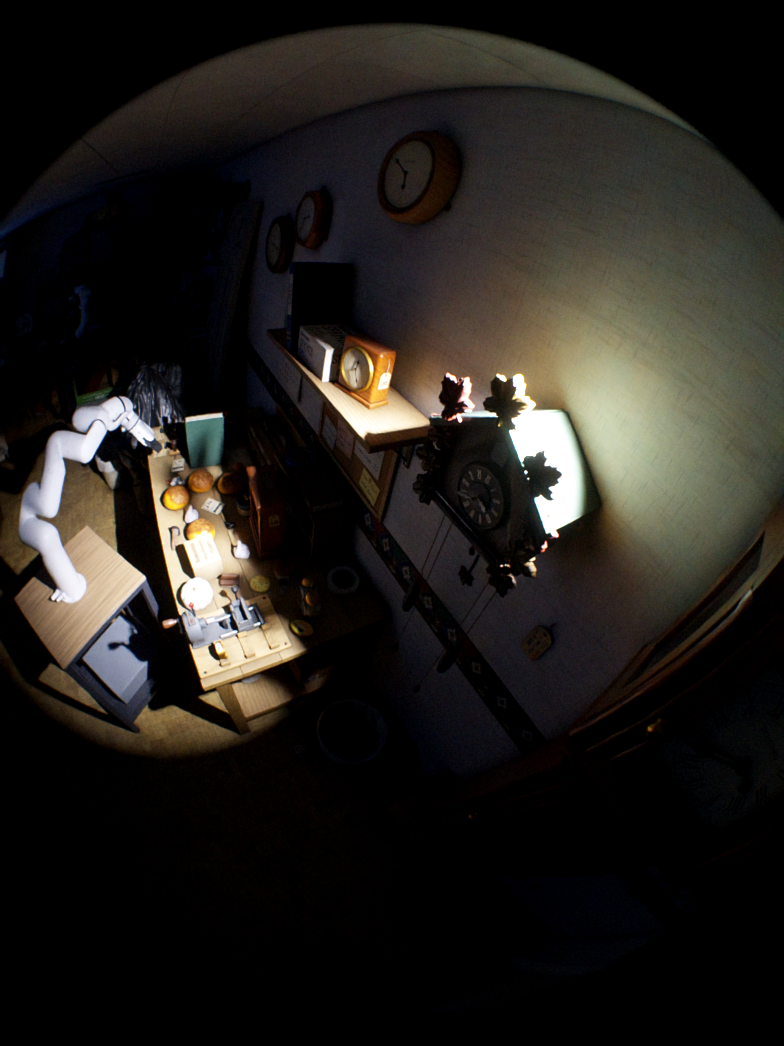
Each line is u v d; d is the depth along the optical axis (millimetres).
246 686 1527
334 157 865
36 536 800
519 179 470
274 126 930
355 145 766
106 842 884
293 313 950
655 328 407
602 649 624
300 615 1225
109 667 1323
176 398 2011
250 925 842
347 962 775
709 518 414
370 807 1416
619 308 442
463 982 672
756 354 286
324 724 1412
